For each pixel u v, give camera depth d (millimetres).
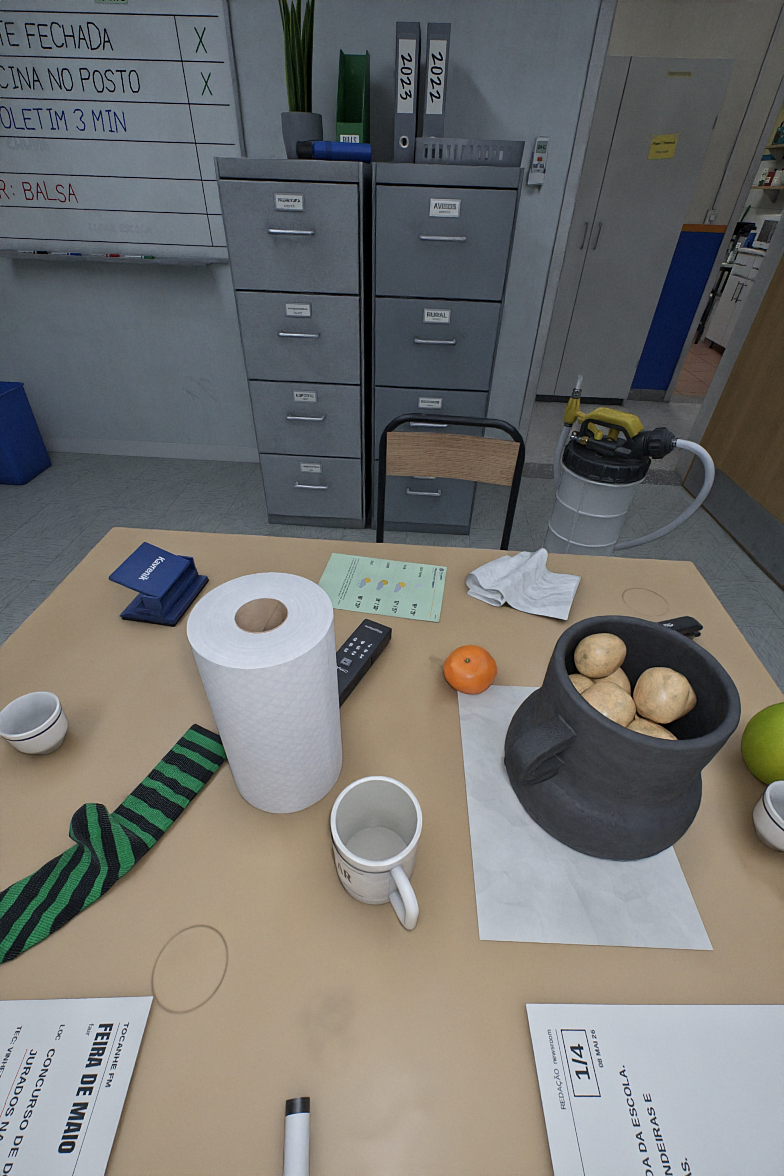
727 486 2443
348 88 1861
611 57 2694
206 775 553
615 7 1730
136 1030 389
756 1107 369
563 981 425
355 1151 347
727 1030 402
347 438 2080
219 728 469
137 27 1825
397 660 706
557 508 1798
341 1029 397
